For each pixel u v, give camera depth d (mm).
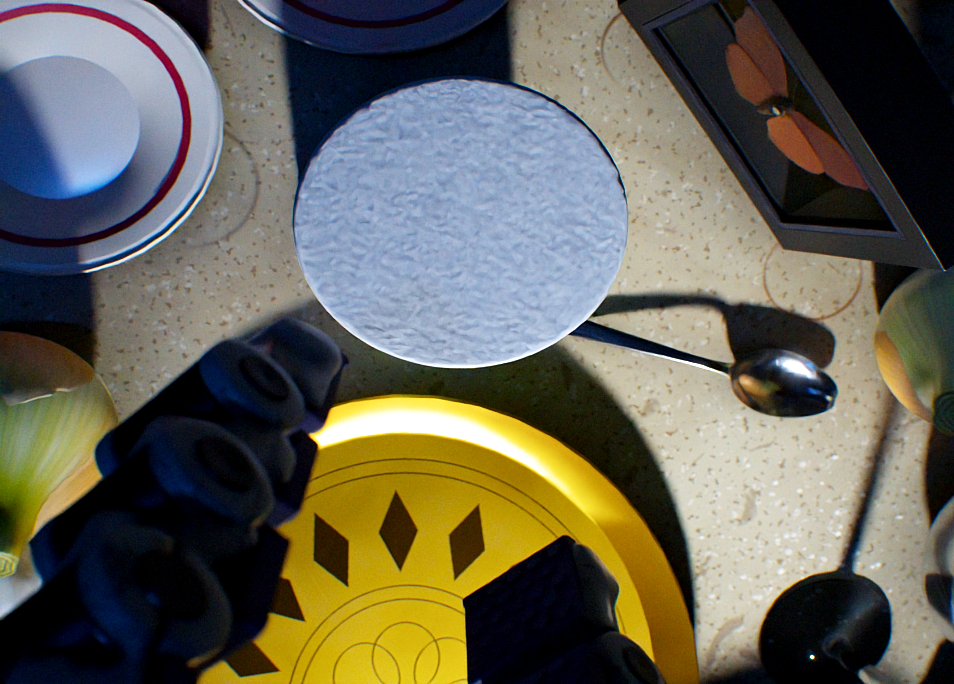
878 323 428
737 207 436
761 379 446
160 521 115
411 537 437
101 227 395
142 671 90
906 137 314
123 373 417
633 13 407
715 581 461
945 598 424
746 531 459
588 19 416
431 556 440
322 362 160
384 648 444
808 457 457
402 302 268
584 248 271
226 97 405
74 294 410
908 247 334
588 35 417
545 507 442
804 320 447
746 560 461
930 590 438
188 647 95
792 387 448
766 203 422
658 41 407
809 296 445
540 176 267
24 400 348
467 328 271
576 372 439
